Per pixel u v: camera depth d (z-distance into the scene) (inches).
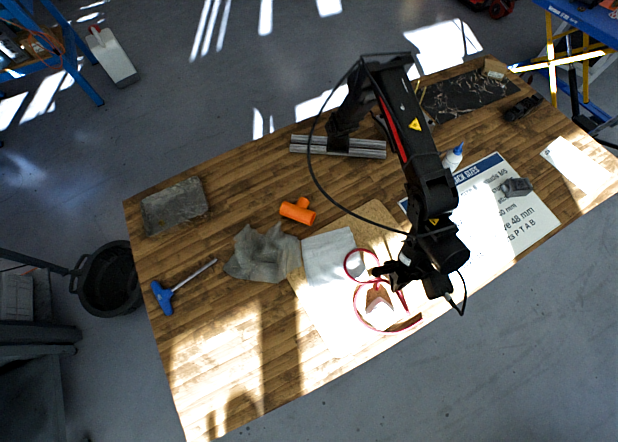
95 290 61.67
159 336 26.82
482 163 34.16
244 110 85.49
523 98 39.25
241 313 27.69
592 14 55.39
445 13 107.97
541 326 56.38
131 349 57.33
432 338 56.81
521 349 54.69
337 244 29.87
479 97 39.20
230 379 25.09
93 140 83.89
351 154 34.84
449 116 37.58
